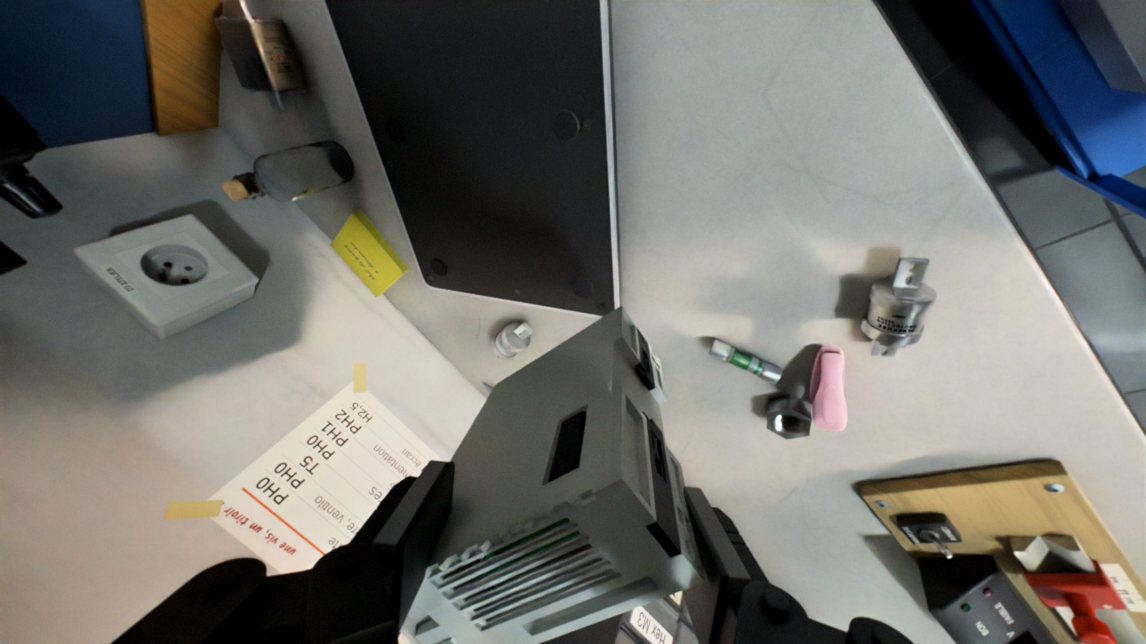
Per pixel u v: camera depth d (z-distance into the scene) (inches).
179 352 13.35
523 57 9.26
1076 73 24.52
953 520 11.47
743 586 3.37
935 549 12.29
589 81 8.95
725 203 9.94
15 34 10.56
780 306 10.75
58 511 10.48
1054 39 24.19
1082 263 33.40
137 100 14.10
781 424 12.39
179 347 13.40
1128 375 36.10
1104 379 8.56
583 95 9.17
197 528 11.92
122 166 14.52
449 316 17.37
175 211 14.97
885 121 7.83
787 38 7.79
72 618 9.94
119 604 10.47
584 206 10.73
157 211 14.62
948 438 10.72
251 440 13.56
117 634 10.26
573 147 9.95
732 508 16.13
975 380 9.65
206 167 16.30
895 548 13.58
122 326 12.74
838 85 7.84
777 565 16.87
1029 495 10.12
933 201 8.17
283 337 15.47
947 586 11.68
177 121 15.59
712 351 11.84
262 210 16.98
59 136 13.25
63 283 12.31
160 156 15.43
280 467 13.68
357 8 10.30
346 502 14.44
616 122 10.02
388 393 17.07
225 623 2.47
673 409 14.56
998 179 32.85
